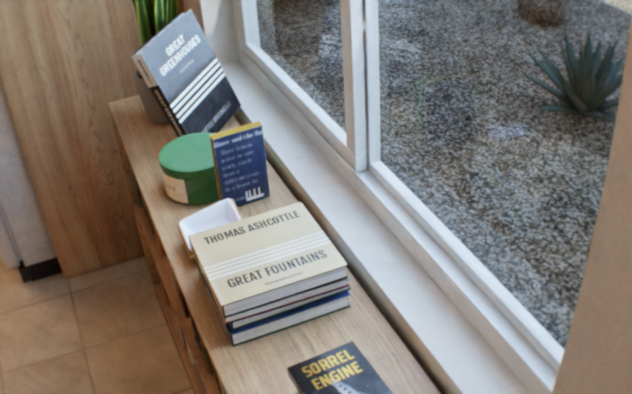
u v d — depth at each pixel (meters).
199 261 1.192
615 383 0.648
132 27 2.114
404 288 1.208
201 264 1.179
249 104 1.810
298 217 1.268
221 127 1.729
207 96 1.693
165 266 1.884
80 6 2.007
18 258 2.411
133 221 2.490
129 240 2.524
